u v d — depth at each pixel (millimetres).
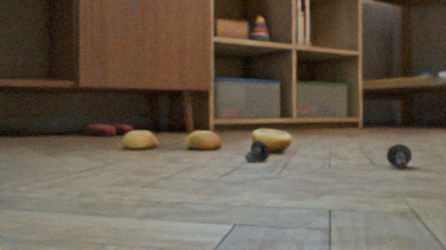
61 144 1045
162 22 1427
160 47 1425
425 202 354
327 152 810
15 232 269
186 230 275
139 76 1389
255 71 2025
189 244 245
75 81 1306
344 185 441
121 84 1360
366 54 2556
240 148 913
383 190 410
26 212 324
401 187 425
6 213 320
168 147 944
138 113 1845
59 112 1681
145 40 1398
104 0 1329
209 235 263
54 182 467
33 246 241
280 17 1867
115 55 1349
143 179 488
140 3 1388
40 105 1645
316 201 362
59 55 1482
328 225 285
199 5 1496
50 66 1622
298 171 550
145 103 1860
